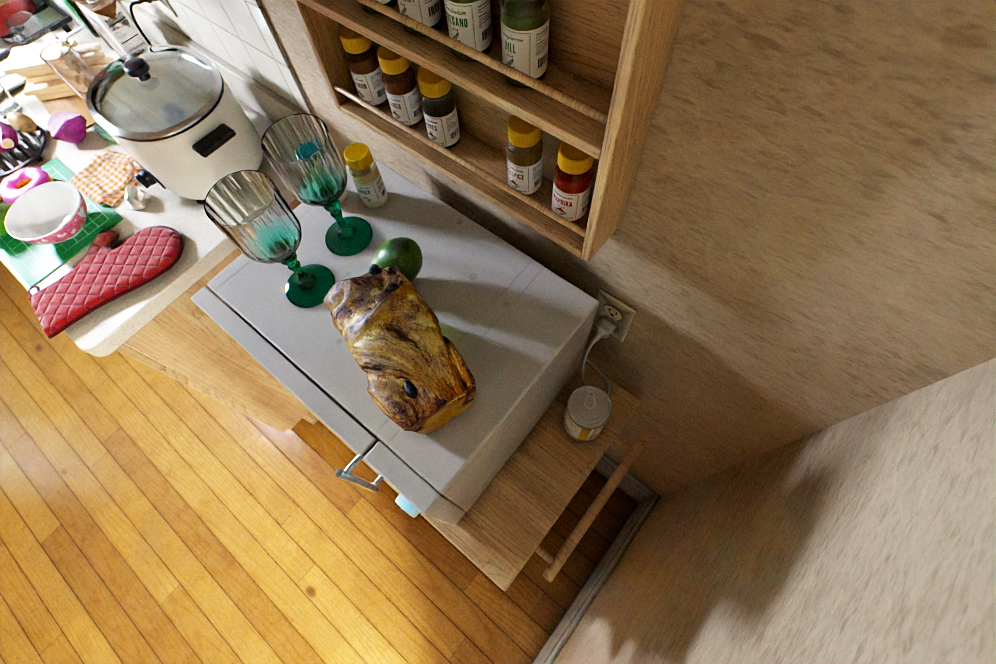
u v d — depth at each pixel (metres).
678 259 0.581
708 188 0.474
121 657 1.480
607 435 0.886
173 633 1.499
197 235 0.996
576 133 0.436
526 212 0.600
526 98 0.459
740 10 0.341
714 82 0.391
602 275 0.720
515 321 0.673
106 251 0.959
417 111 0.652
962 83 0.292
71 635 1.514
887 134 0.338
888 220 0.382
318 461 1.701
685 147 0.456
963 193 0.335
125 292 0.927
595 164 0.546
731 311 0.589
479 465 0.665
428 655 1.435
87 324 0.920
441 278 0.710
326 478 1.674
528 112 0.451
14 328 2.013
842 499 0.483
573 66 0.465
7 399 1.875
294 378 0.658
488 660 1.421
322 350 0.671
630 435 1.182
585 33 0.430
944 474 0.372
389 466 0.600
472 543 0.822
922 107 0.314
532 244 0.790
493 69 0.479
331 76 0.664
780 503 0.612
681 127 0.443
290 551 1.580
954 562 0.309
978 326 0.399
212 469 1.711
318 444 1.727
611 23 0.406
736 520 0.715
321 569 1.552
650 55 0.360
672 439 1.022
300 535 1.600
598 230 0.529
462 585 1.509
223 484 1.686
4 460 1.771
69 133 1.090
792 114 0.370
